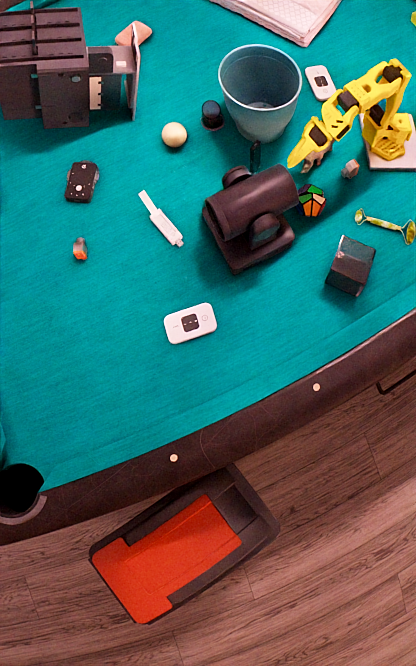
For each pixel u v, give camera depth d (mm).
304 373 844
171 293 1052
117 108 1207
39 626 1483
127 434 975
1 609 1557
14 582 1587
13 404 1090
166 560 1037
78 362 1073
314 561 1230
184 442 889
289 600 1205
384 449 1278
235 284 1004
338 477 1316
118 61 1101
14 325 1161
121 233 1146
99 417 1010
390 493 1206
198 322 994
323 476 1341
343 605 1108
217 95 1180
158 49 1299
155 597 1002
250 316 967
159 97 1241
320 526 1275
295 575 1237
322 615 1126
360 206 943
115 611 1419
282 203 879
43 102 1173
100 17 1420
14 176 1314
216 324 979
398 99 789
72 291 1139
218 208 903
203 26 1273
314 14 1112
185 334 996
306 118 1065
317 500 1317
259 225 878
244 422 858
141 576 1044
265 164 1069
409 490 1176
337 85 1059
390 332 795
